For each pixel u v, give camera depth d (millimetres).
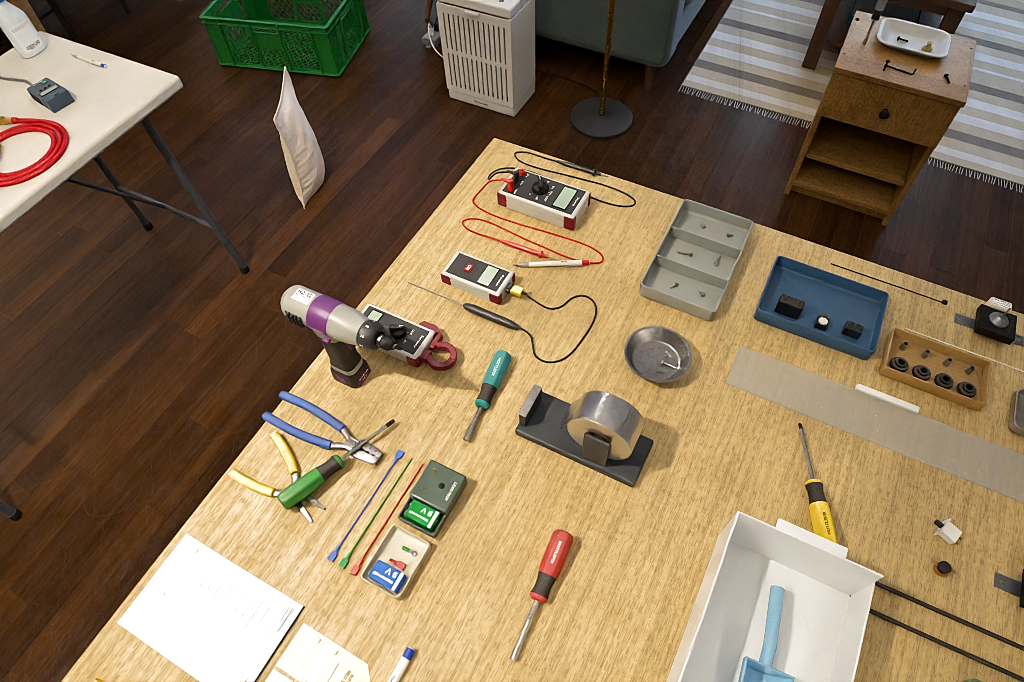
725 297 1152
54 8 2921
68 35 3167
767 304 1138
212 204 2454
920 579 875
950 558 889
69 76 1692
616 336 1111
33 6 3345
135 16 3243
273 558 913
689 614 859
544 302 1155
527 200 1246
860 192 2314
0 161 1506
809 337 1090
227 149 2631
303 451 1005
